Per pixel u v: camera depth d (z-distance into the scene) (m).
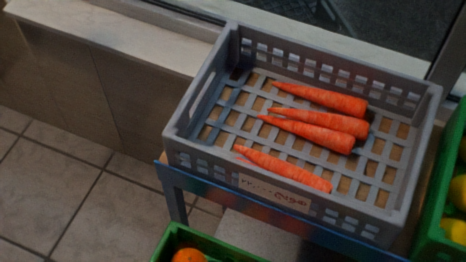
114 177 1.643
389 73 0.836
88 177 1.644
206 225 1.559
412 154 0.837
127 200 1.603
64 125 1.694
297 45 0.872
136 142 1.567
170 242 1.017
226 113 0.912
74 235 1.547
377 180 0.843
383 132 0.896
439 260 0.734
